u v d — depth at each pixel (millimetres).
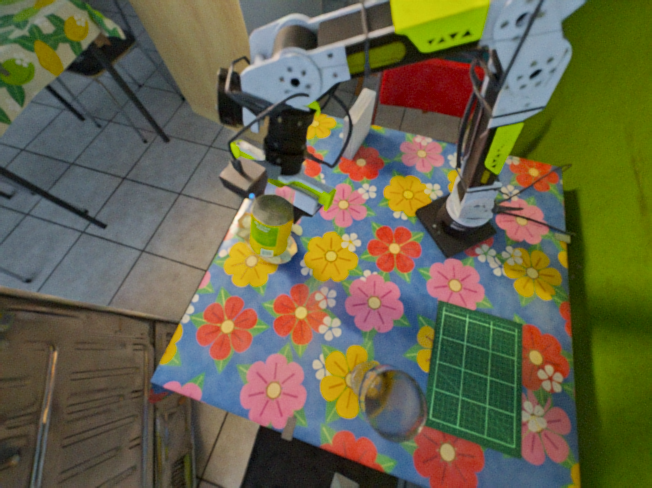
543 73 252
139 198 1534
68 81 1950
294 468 667
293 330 524
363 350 509
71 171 1614
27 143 1706
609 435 485
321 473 663
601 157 682
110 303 1288
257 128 325
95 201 1526
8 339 520
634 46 677
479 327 524
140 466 758
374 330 524
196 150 1681
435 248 595
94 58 1338
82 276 1344
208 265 1367
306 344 514
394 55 238
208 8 1045
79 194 1546
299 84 270
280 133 331
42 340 583
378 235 609
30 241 1423
